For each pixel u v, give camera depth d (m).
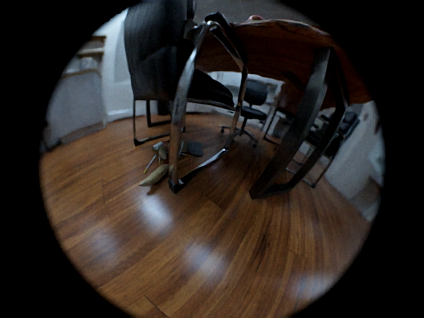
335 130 0.190
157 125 1.051
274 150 1.213
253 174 0.596
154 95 0.239
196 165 0.552
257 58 0.253
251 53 0.230
